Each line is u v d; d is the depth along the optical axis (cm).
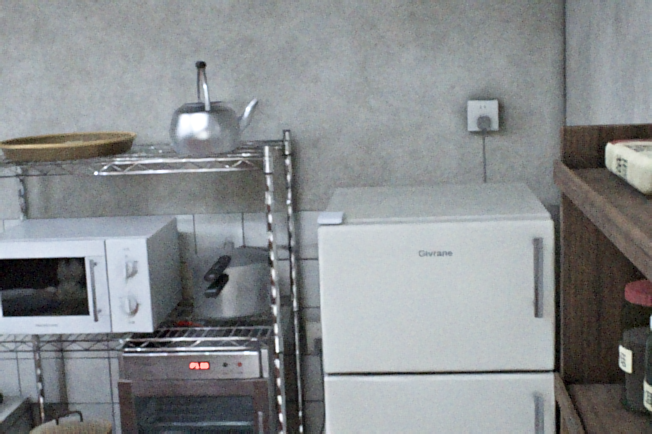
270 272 263.7
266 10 299.0
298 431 315.0
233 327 278.6
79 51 305.9
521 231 233.5
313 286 312.4
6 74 309.0
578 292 146.7
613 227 102.3
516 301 236.5
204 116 267.5
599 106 241.9
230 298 283.0
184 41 302.7
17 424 313.2
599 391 145.7
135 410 277.8
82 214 314.8
